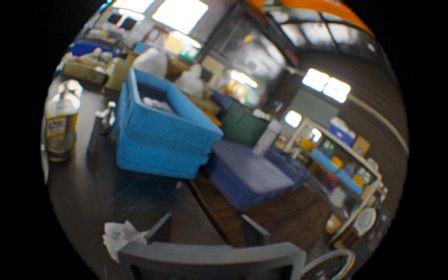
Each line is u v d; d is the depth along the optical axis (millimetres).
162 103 744
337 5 2426
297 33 7862
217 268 63
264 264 65
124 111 456
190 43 6268
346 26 4494
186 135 451
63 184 203
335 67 7824
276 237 501
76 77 621
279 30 7927
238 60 7956
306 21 6279
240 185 521
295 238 546
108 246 171
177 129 425
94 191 270
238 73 8419
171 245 88
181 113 720
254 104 10269
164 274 69
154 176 457
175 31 5250
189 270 61
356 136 6587
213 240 366
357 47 5625
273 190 591
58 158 227
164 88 908
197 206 453
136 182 390
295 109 9613
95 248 163
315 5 3282
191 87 1100
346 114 7156
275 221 598
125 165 393
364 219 1520
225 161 583
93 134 321
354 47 5852
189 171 531
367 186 1628
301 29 7317
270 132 889
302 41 8428
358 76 6633
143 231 278
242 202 528
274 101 10510
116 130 525
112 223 230
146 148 390
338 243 1644
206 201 497
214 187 596
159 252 68
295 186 1014
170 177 500
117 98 768
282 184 711
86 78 680
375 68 5567
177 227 344
